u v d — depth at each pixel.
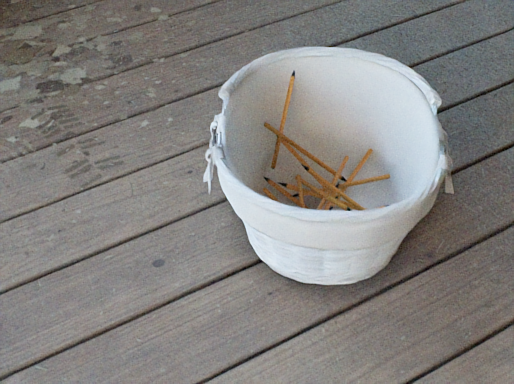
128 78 1.533
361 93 1.307
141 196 1.287
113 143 1.388
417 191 1.051
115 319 1.103
